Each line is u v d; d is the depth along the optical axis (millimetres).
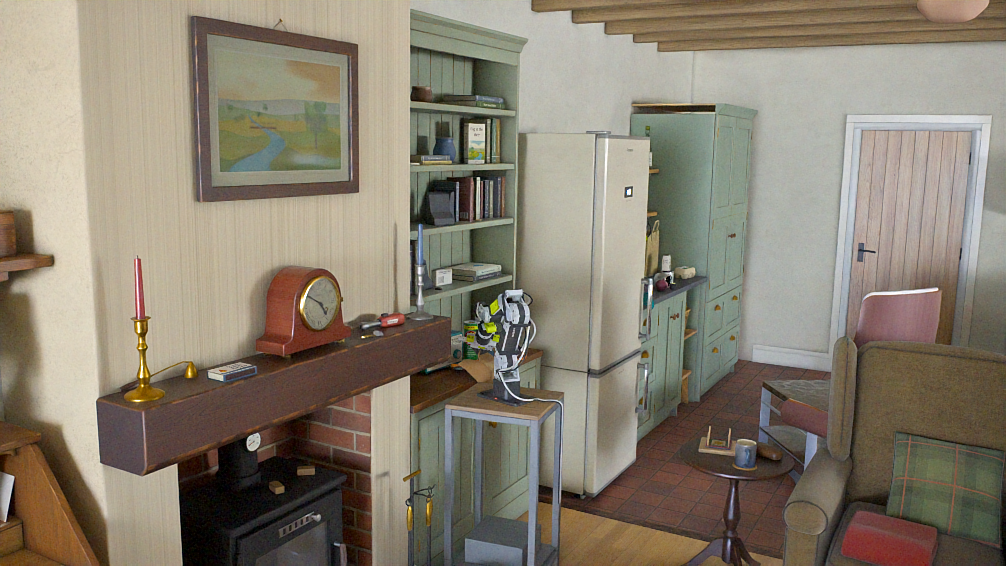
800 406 3774
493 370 3567
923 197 6466
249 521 2515
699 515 4174
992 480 2972
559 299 4233
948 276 6451
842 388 3166
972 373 3123
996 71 6116
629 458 4692
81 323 2035
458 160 4067
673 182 5957
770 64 6891
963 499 2944
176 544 2293
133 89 2047
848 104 6641
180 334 2242
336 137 2694
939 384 3169
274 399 2320
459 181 3862
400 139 3008
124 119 2034
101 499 2089
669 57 6665
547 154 4162
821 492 2879
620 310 4355
